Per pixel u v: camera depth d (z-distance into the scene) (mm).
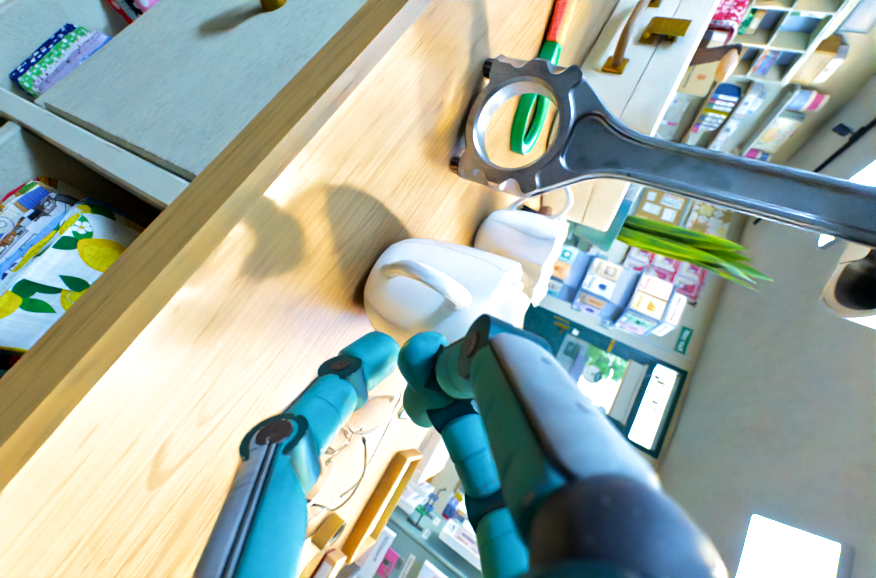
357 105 139
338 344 203
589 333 4072
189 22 245
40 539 104
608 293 2018
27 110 235
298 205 135
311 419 100
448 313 159
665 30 372
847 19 2819
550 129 406
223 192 116
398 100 158
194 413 134
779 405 2236
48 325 214
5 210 234
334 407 109
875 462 1511
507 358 66
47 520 103
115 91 223
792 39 3014
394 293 174
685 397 3602
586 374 3898
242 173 118
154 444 124
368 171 161
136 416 114
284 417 99
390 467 422
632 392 3694
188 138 185
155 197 169
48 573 111
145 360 108
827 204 152
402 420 388
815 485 1732
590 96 183
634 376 3756
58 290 211
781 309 2709
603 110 182
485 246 319
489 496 104
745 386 2687
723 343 3361
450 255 176
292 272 147
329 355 200
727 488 2339
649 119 354
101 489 114
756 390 2534
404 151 179
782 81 3185
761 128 3726
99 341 99
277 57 203
